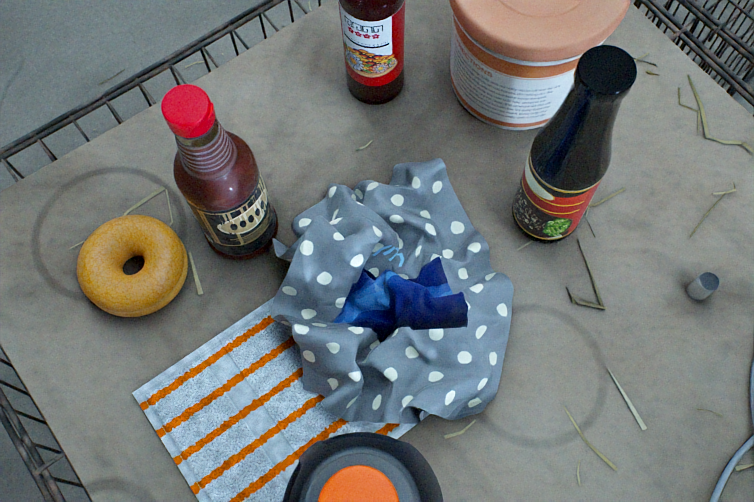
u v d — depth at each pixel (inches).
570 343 28.60
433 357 26.56
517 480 26.91
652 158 31.26
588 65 21.58
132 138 31.76
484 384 26.88
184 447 27.25
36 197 30.84
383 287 28.02
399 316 26.83
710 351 28.48
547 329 28.79
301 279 26.85
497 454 27.22
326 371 26.64
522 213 28.66
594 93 21.38
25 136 32.42
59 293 29.44
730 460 27.03
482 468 27.06
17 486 57.24
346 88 32.55
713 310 29.02
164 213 30.57
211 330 28.88
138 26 71.26
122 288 27.80
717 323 28.84
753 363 28.15
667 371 28.22
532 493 26.76
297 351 28.41
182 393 27.91
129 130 31.89
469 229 30.14
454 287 28.15
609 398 27.89
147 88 68.99
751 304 29.09
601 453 27.22
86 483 27.03
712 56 33.54
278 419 27.55
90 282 27.93
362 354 27.60
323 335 25.69
